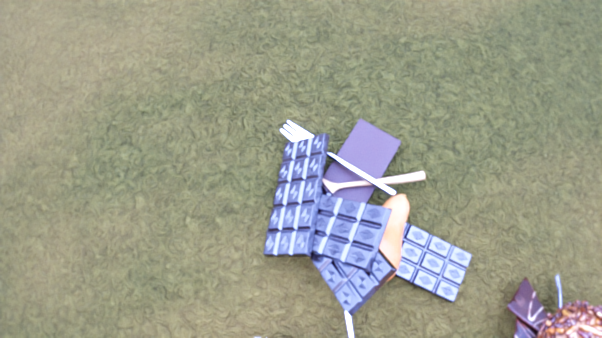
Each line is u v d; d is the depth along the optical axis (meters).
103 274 0.461
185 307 0.449
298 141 0.492
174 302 0.451
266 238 0.449
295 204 0.447
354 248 0.379
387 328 0.439
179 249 0.472
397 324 0.440
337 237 0.400
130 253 0.470
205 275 0.462
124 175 0.506
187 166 0.509
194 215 0.487
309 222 0.419
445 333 0.435
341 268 0.390
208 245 0.474
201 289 0.456
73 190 0.499
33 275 0.459
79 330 0.436
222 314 0.446
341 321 0.443
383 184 0.459
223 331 0.440
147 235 0.478
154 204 0.492
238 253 0.471
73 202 0.493
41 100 0.552
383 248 0.389
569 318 0.336
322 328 0.440
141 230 0.480
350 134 0.506
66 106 0.546
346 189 0.481
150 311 0.447
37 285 0.454
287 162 0.484
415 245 0.460
